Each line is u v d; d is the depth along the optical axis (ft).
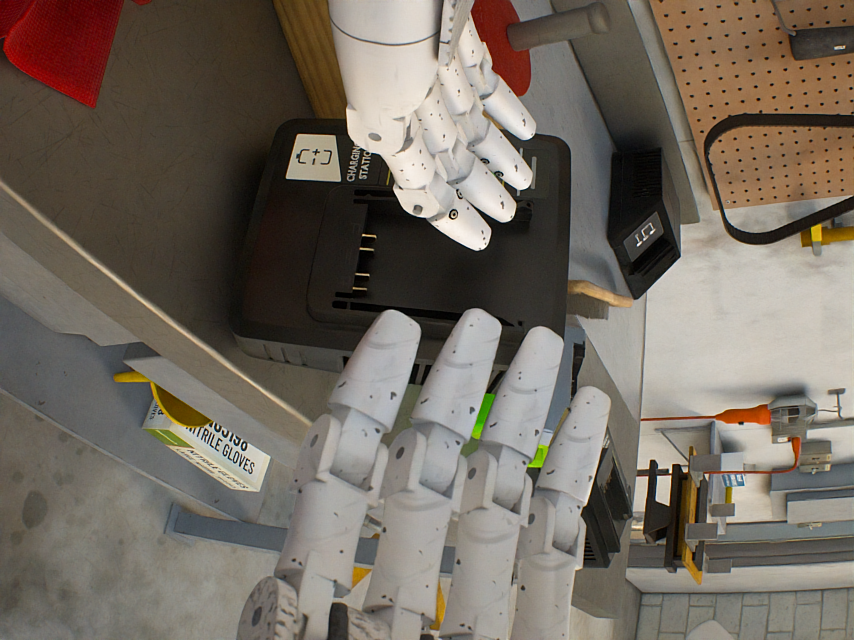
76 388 3.111
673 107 3.289
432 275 0.998
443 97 0.754
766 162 3.343
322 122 1.112
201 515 4.547
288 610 0.352
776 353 5.105
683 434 6.785
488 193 0.807
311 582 0.375
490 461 0.513
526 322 0.967
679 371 5.658
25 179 0.757
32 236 0.824
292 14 1.200
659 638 14.643
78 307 1.289
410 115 0.593
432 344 0.964
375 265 1.007
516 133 0.887
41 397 2.920
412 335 0.480
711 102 3.101
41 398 2.919
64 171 0.813
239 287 1.011
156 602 4.068
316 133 1.098
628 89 3.166
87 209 0.847
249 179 1.141
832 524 10.960
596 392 0.579
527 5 2.515
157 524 4.192
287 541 0.403
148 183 0.946
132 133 0.920
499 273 0.995
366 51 0.508
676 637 14.456
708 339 5.133
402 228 1.027
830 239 3.632
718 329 4.983
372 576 0.433
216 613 4.519
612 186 3.267
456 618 0.444
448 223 0.747
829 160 3.195
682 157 3.579
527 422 0.534
